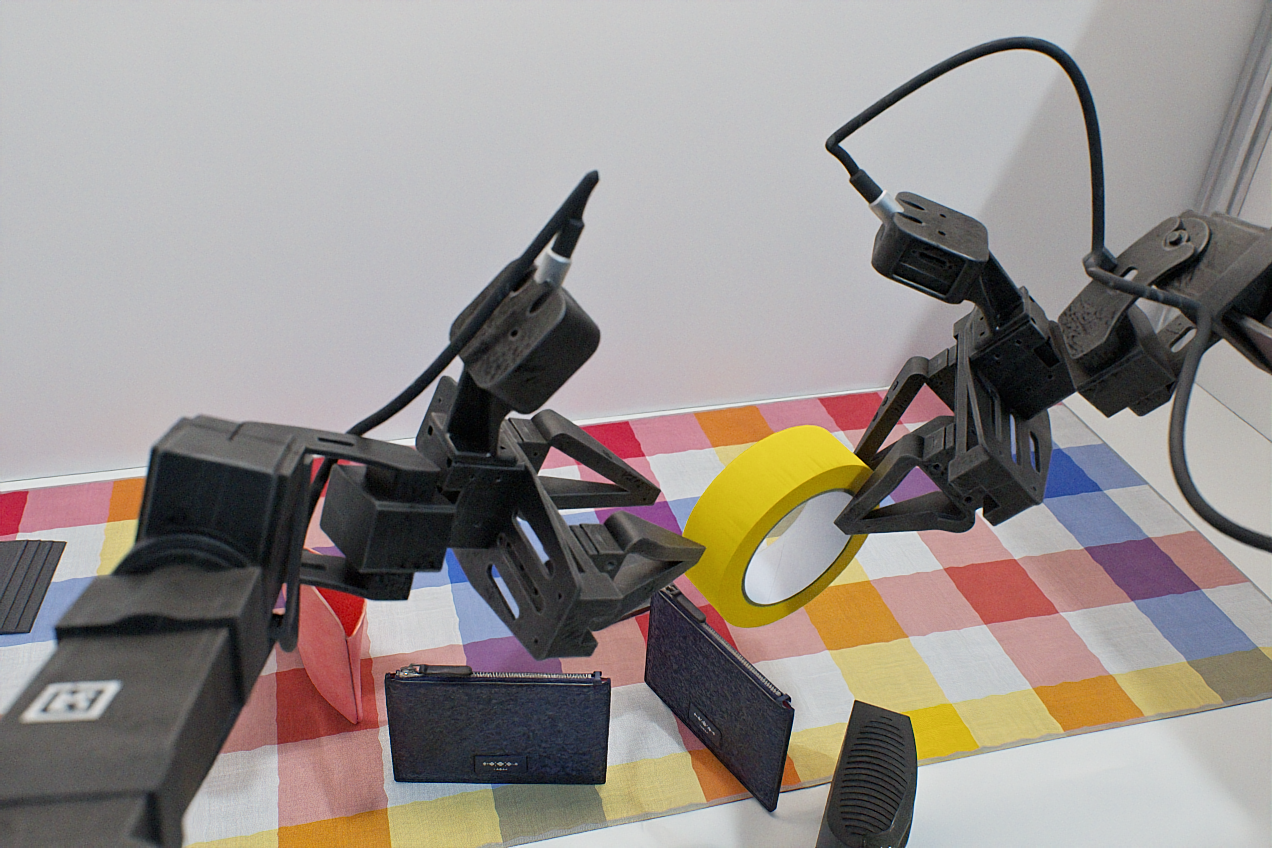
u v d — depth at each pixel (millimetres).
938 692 802
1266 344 450
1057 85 1008
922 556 928
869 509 573
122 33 783
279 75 826
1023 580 909
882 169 1008
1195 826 719
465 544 470
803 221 1017
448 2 829
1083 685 815
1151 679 824
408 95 859
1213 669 836
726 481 562
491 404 432
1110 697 807
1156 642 857
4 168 812
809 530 632
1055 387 532
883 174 1011
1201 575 926
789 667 815
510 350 418
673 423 1075
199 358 934
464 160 900
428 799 705
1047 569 922
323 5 808
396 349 979
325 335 953
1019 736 772
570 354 422
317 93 841
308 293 928
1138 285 459
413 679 660
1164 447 1086
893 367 1142
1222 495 1024
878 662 824
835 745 757
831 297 1072
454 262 947
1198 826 719
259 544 327
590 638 452
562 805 706
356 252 919
